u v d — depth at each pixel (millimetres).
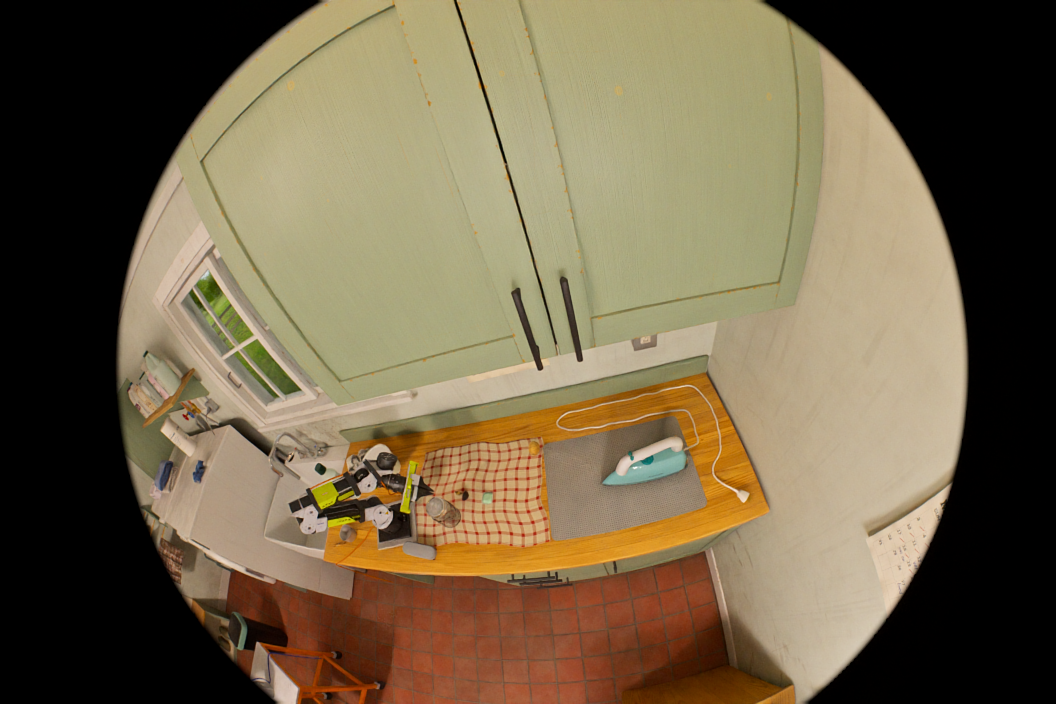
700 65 237
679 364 1089
